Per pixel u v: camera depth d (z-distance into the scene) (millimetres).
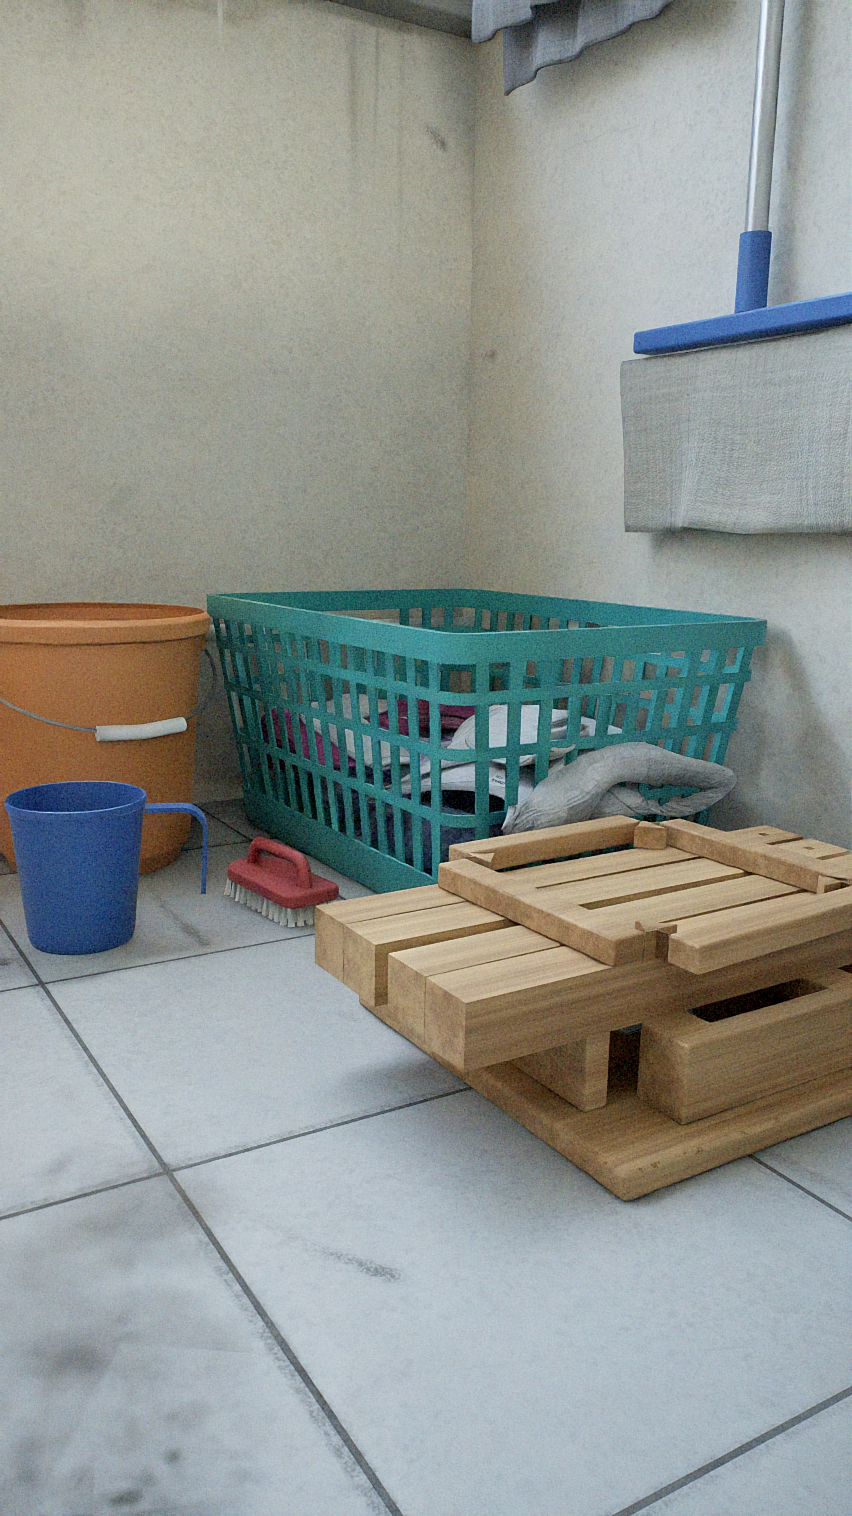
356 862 1139
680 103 1179
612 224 1282
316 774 1175
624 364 1223
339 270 1429
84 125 1250
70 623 1061
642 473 1228
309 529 1471
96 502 1330
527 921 721
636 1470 445
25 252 1244
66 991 880
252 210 1360
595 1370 497
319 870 1193
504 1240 586
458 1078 754
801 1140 686
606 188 1285
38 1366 493
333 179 1404
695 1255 576
